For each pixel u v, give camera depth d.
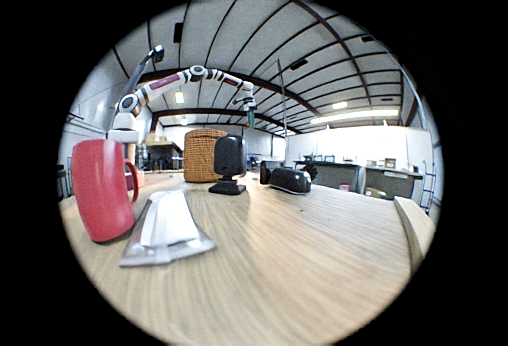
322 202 0.192
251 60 3.655
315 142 2.894
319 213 0.146
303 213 0.151
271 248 0.082
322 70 3.504
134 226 0.074
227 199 0.214
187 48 1.859
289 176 0.264
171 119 10.232
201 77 0.301
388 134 0.932
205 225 0.115
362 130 1.548
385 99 2.095
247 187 0.326
